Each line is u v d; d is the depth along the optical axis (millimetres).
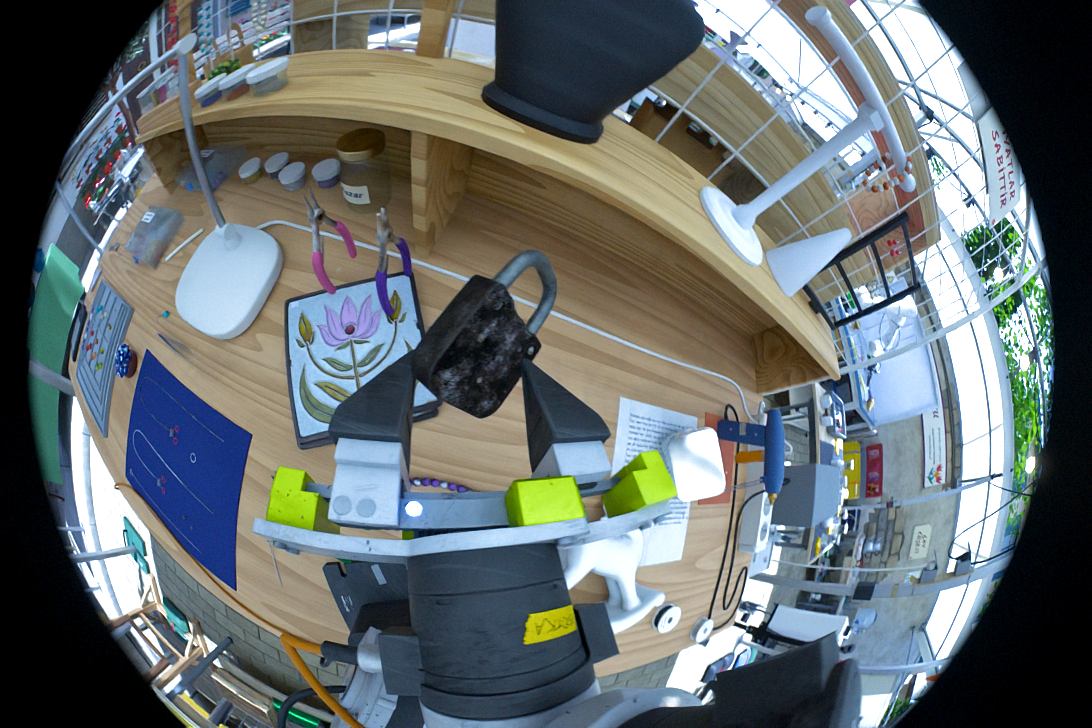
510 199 381
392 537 215
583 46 116
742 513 383
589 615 61
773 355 474
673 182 221
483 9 172
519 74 140
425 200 228
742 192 384
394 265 302
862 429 1742
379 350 246
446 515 75
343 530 198
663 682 778
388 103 132
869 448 1450
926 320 1020
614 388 359
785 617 490
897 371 1094
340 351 231
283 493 60
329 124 249
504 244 368
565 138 176
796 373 407
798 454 1815
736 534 359
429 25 136
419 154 178
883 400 1204
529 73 138
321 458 213
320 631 135
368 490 68
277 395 210
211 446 152
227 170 220
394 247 309
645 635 254
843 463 744
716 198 232
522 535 65
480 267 344
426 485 239
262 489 172
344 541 56
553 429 101
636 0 76
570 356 350
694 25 83
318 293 236
